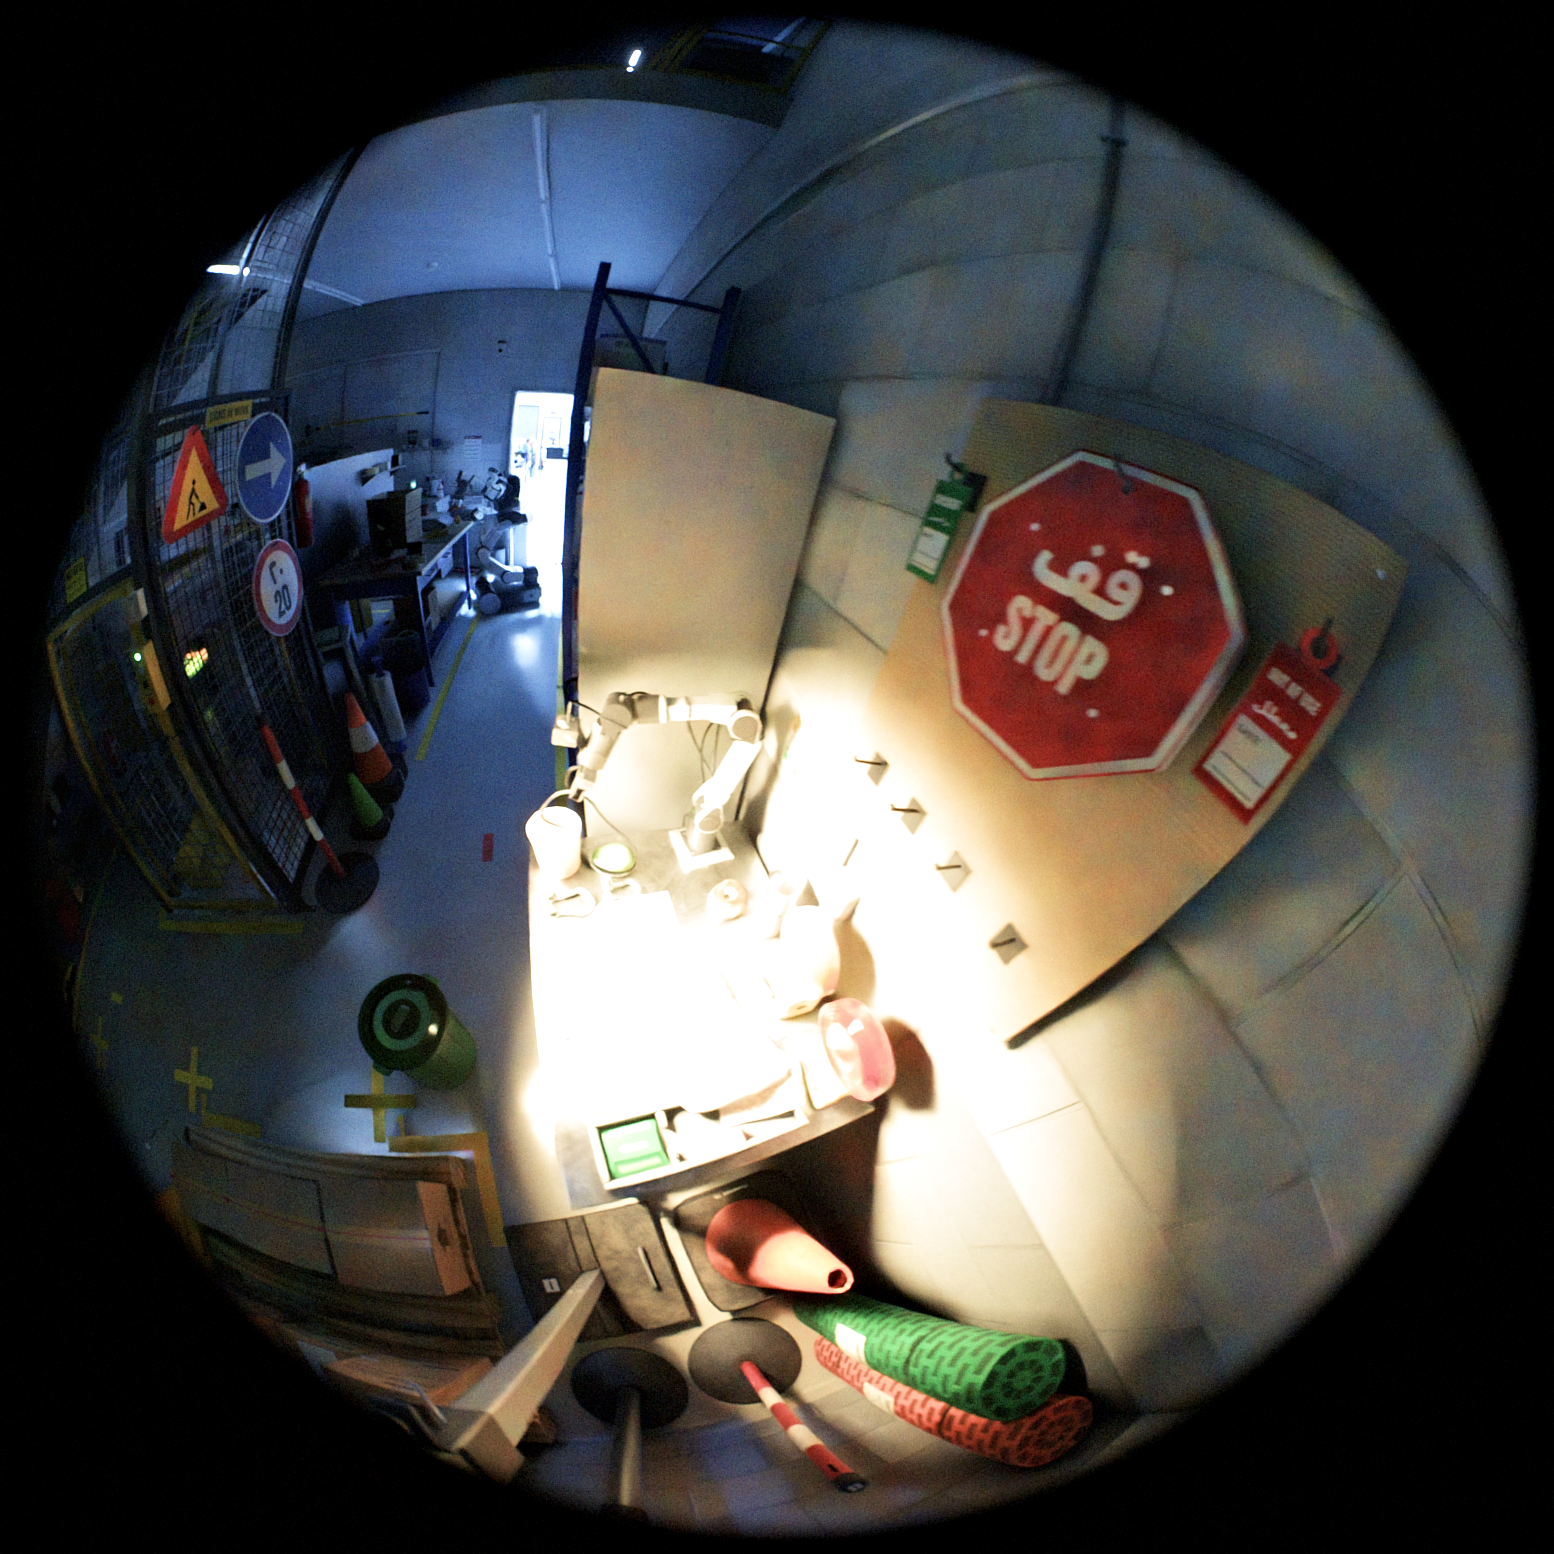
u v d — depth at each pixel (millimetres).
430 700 2469
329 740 1586
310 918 1234
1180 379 217
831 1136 925
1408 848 115
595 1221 851
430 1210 588
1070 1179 363
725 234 1185
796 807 985
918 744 576
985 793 480
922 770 573
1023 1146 438
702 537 753
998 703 419
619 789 1073
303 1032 919
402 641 2472
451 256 1528
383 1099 913
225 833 879
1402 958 104
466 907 1565
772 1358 618
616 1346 579
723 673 970
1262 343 124
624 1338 608
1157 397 246
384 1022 862
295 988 1011
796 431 675
